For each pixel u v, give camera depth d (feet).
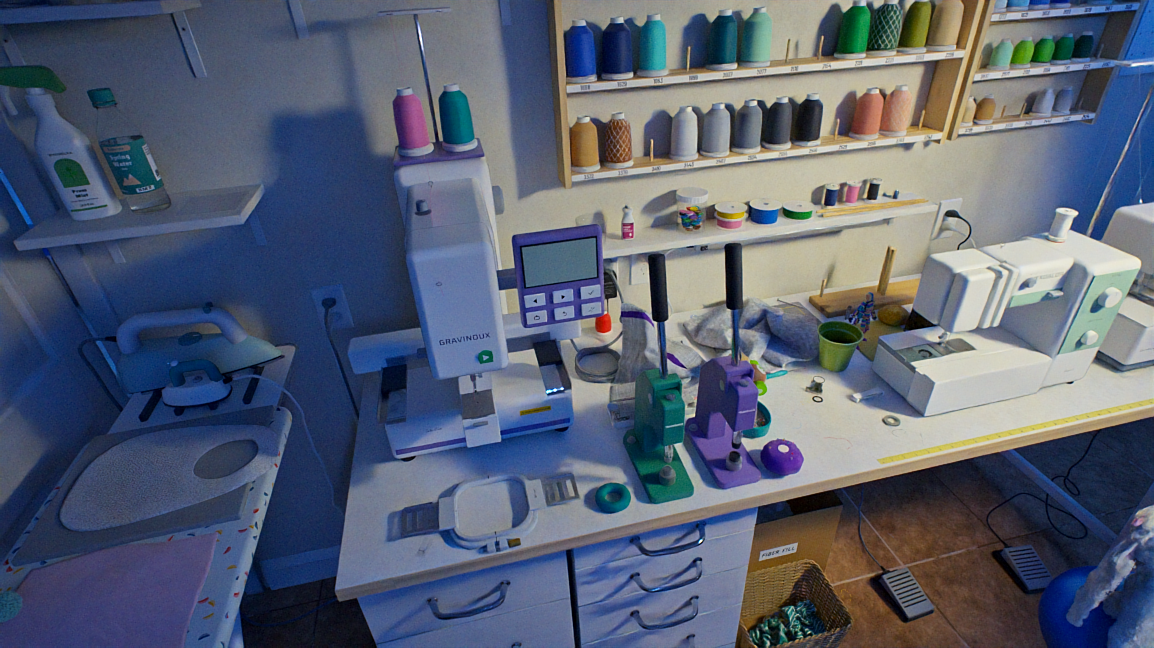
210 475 3.147
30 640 2.440
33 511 3.463
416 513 3.277
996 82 4.768
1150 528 3.050
